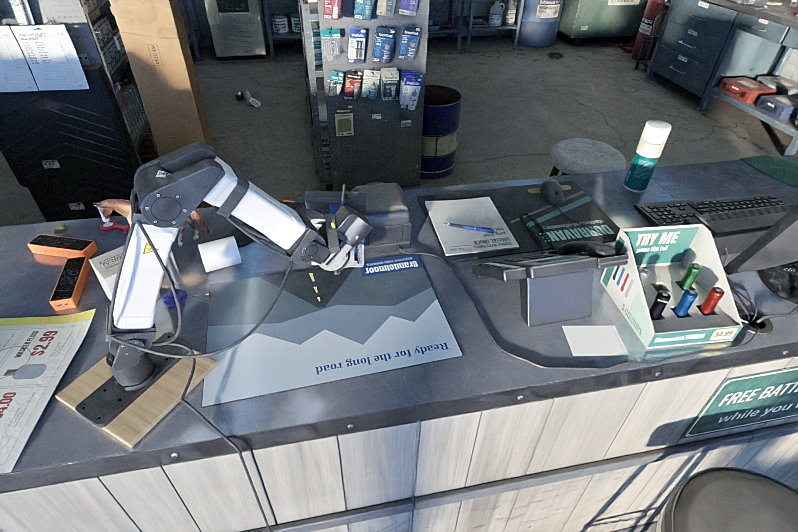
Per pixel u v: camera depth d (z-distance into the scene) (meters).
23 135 2.476
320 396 0.859
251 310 1.018
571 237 1.238
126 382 0.825
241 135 3.945
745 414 1.150
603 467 1.147
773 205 1.347
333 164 3.132
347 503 1.035
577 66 5.479
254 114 4.279
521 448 1.033
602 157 2.254
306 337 0.962
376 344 0.951
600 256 0.978
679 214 1.307
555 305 0.997
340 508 1.044
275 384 0.874
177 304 0.703
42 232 1.222
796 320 1.026
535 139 3.980
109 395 0.825
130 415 0.807
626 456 1.161
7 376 0.872
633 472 1.247
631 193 1.419
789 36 3.621
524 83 5.015
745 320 1.027
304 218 0.849
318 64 2.835
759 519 0.902
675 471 1.303
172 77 2.603
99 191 2.796
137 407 0.819
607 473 1.217
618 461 1.151
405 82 2.755
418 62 2.822
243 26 5.225
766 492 0.944
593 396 0.951
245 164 3.567
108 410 0.803
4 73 2.235
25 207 3.079
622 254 0.982
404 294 1.064
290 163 3.590
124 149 2.621
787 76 4.398
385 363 0.915
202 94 4.627
